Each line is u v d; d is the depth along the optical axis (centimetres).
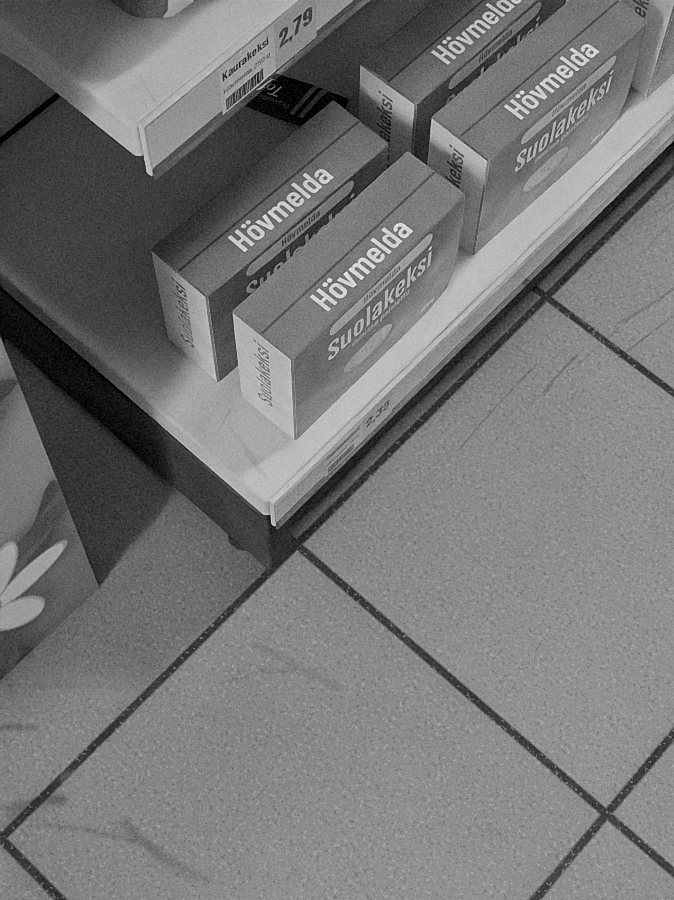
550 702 109.0
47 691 109.1
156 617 111.6
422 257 98.2
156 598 112.2
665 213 127.5
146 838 104.6
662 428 118.7
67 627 111.2
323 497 115.9
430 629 111.3
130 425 111.0
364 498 115.9
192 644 110.7
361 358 101.6
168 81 72.9
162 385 104.1
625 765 107.1
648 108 114.8
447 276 105.1
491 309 109.9
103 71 73.1
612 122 112.8
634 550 114.2
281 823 105.1
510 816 105.5
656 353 121.6
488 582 113.0
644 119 114.3
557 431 118.5
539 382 120.4
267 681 109.5
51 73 74.1
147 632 111.1
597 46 102.7
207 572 113.1
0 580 98.1
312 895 103.0
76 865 103.8
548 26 103.4
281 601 112.2
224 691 109.2
